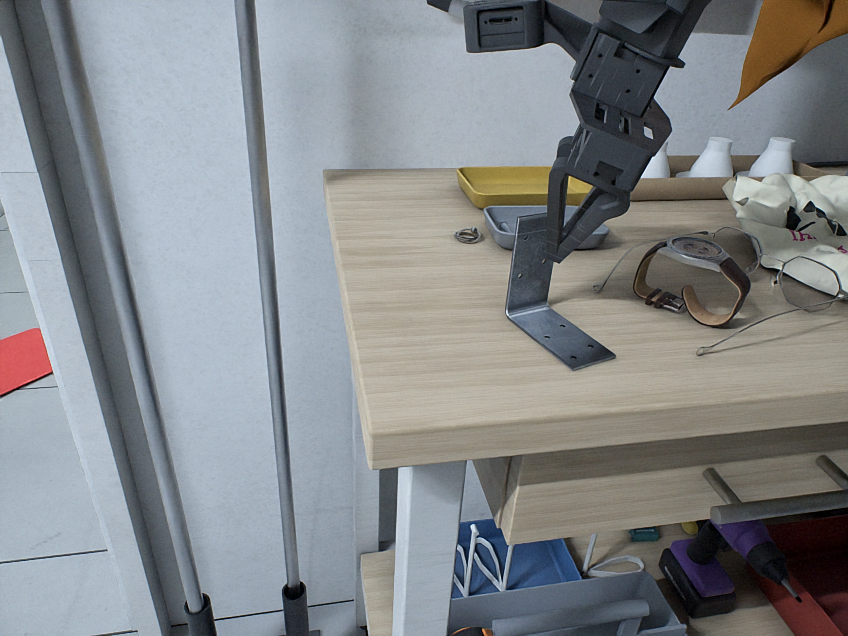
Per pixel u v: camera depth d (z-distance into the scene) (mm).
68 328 747
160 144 713
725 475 454
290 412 939
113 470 864
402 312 458
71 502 1364
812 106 851
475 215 645
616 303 487
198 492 982
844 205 614
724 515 407
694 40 773
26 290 2184
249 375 892
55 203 696
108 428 836
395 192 697
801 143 877
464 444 357
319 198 781
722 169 740
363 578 982
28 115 638
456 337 431
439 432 349
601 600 932
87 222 741
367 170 765
